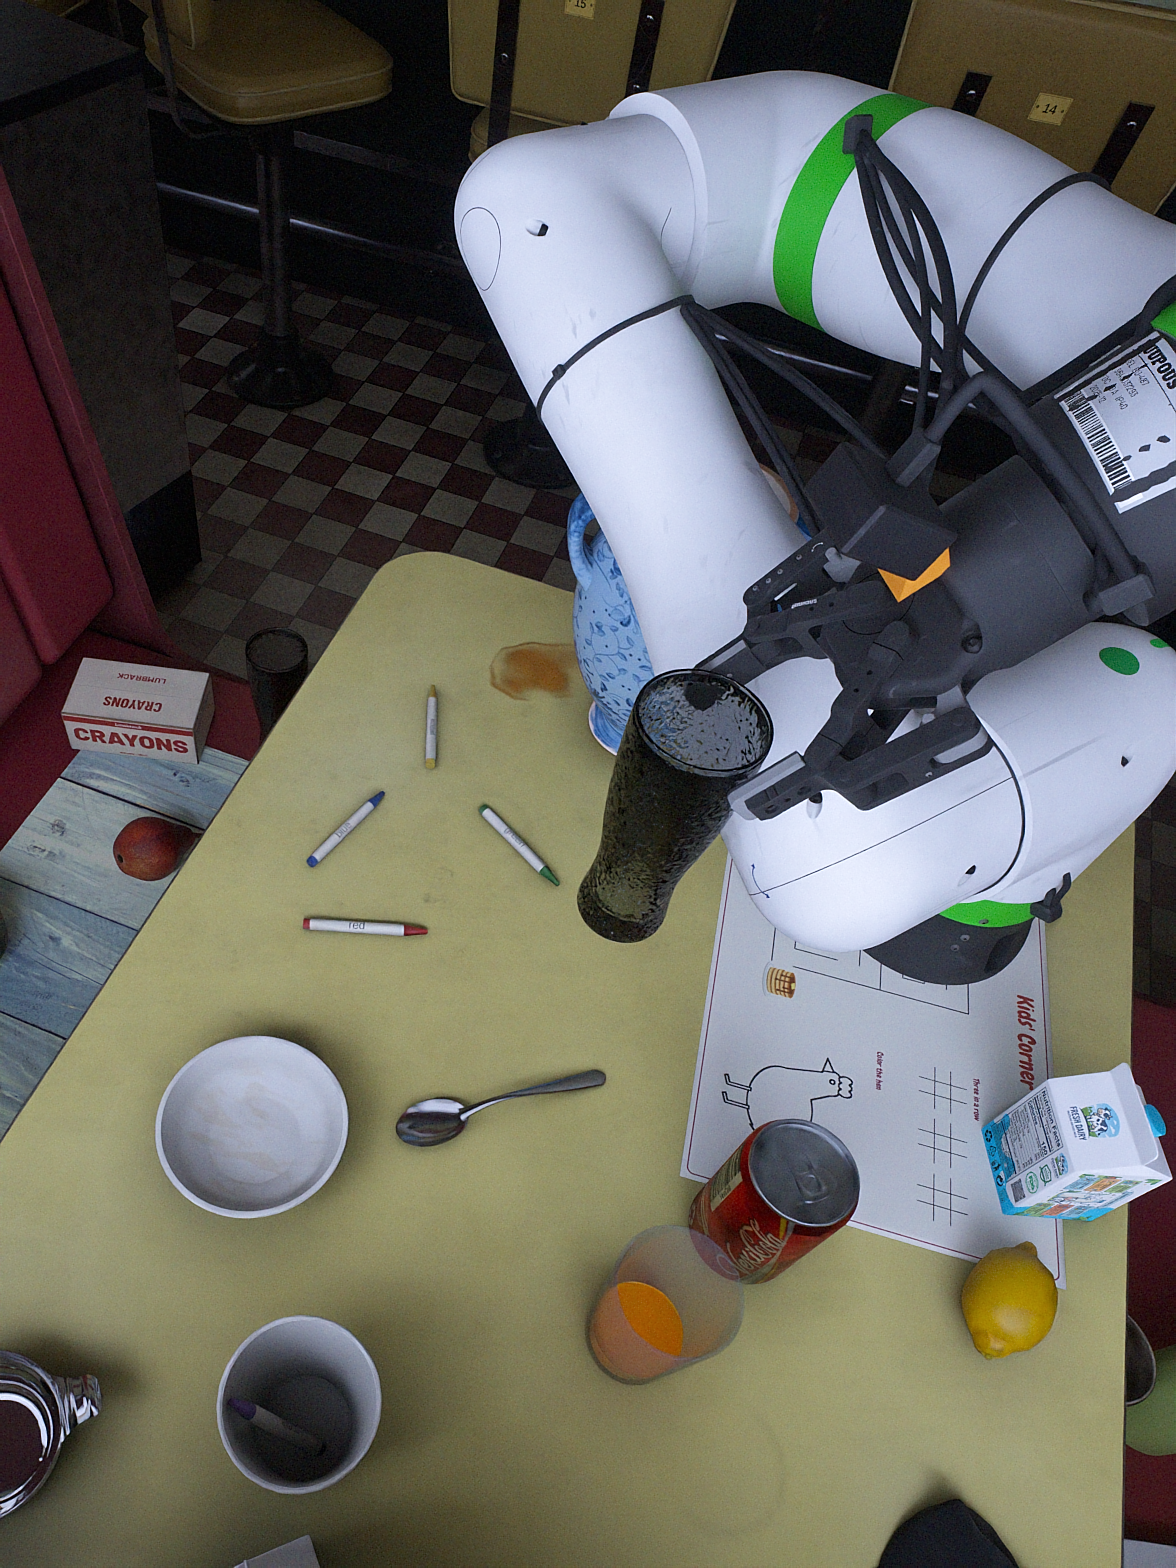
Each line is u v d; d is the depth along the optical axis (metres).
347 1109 0.675
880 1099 0.744
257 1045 0.698
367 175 2.482
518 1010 0.764
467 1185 0.691
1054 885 0.712
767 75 0.657
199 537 2.169
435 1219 0.677
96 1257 0.650
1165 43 1.345
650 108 0.637
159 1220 0.665
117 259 1.563
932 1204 0.704
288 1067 0.703
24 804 1.196
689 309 0.599
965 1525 0.582
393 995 0.764
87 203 1.473
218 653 1.991
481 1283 0.657
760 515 0.595
